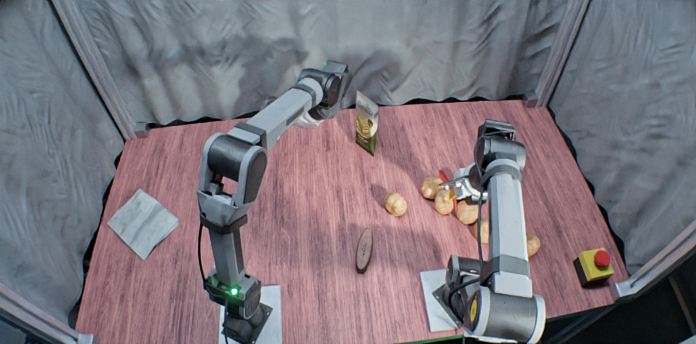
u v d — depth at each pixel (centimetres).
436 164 107.6
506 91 121.5
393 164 107.9
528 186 102.5
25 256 67.3
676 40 64.5
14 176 67.6
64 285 79.5
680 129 67.5
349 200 101.2
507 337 43.7
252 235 95.5
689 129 64.6
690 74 62.0
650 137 76.3
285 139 114.3
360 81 116.5
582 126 105.3
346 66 82.3
